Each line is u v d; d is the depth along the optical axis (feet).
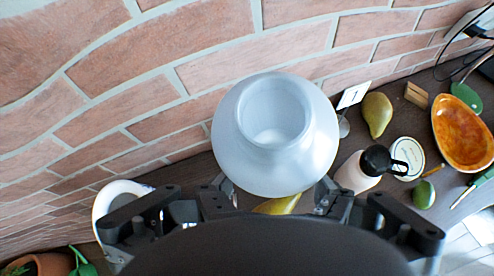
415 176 1.384
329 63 1.284
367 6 0.922
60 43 0.542
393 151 1.492
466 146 1.421
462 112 1.473
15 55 0.492
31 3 0.416
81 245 4.023
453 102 1.501
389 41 1.244
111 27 0.625
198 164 1.699
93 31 0.595
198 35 0.818
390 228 0.263
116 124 1.085
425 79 1.803
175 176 1.677
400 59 1.528
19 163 0.924
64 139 0.979
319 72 1.336
